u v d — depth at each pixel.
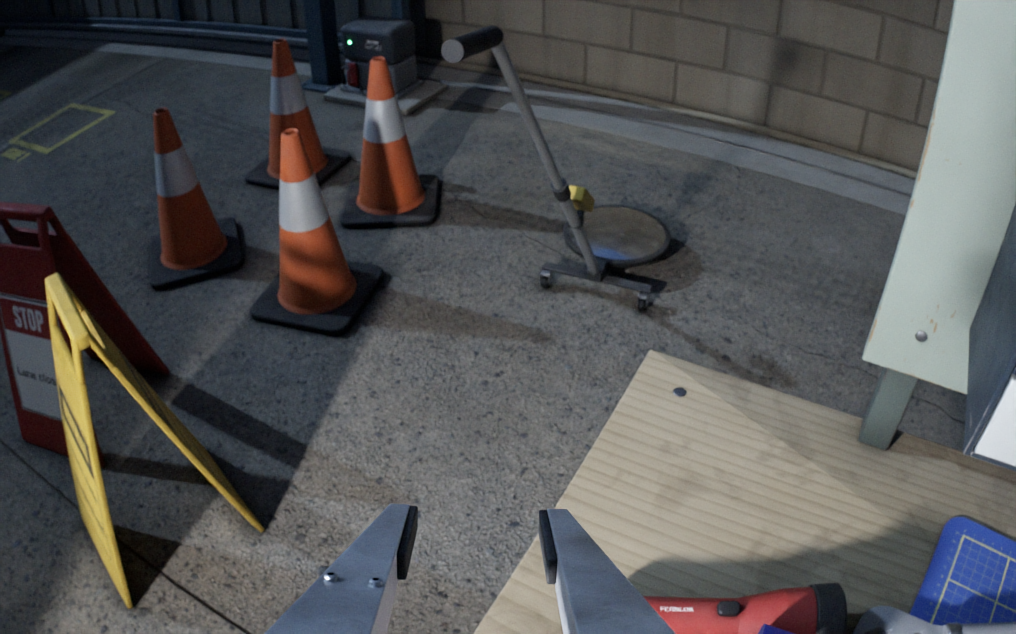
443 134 2.896
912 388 0.574
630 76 3.134
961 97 0.417
